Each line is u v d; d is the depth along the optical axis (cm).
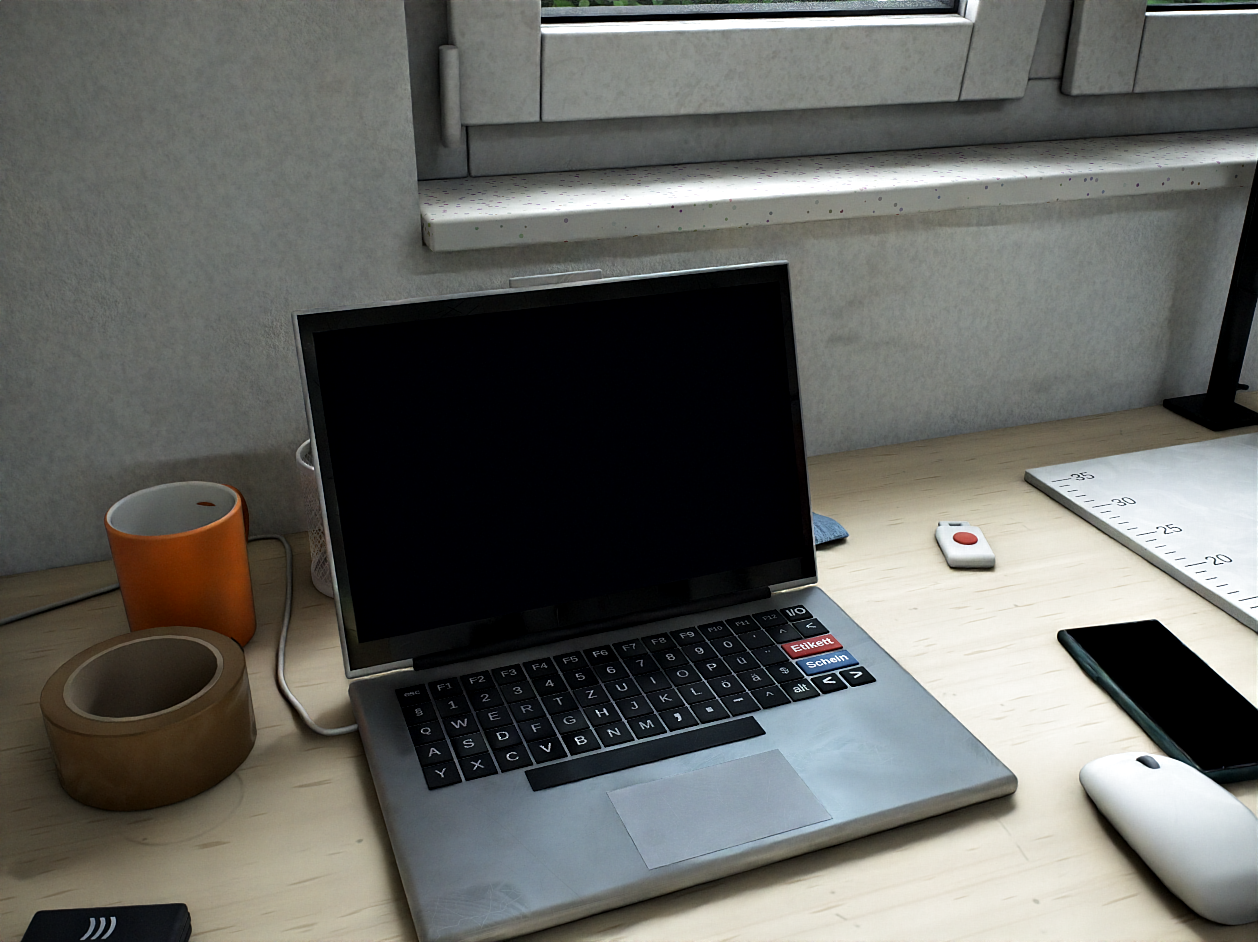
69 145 76.6
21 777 64.7
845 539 89.9
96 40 74.7
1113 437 107.9
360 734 66.7
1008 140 112.2
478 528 72.3
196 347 84.3
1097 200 105.0
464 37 89.3
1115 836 60.6
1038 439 107.5
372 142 82.7
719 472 77.5
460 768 63.2
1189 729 67.1
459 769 63.1
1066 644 75.8
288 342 86.3
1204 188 104.7
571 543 74.4
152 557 70.2
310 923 55.2
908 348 104.6
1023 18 103.9
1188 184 103.9
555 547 74.1
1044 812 62.2
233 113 79.0
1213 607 81.0
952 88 105.3
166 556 70.3
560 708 67.8
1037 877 57.9
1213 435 108.4
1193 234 110.1
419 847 57.7
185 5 75.6
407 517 70.7
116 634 77.8
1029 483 99.0
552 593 74.3
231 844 60.0
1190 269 111.7
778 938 54.4
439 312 70.3
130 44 75.4
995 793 62.3
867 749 64.6
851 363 103.3
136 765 60.9
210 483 76.5
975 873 58.2
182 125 78.3
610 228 87.8
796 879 57.8
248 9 76.9
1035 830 61.0
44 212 77.6
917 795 61.2
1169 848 55.9
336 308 68.3
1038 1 103.5
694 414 76.5
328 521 69.2
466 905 54.3
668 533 76.6
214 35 76.8
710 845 57.8
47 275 79.2
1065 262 106.5
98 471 85.5
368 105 81.6
